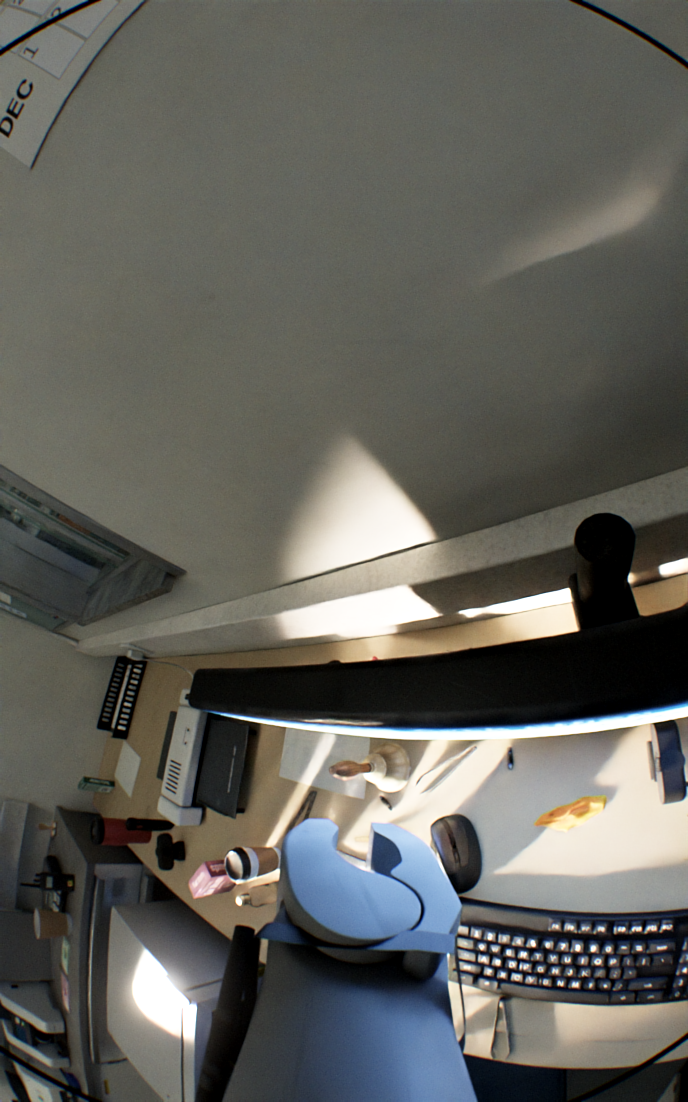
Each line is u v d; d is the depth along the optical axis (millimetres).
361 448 249
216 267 142
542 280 129
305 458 263
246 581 480
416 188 104
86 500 337
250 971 67
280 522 344
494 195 100
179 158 92
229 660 901
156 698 1073
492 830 352
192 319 168
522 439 221
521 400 194
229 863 450
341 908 81
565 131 66
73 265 131
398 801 452
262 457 266
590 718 84
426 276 140
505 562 283
